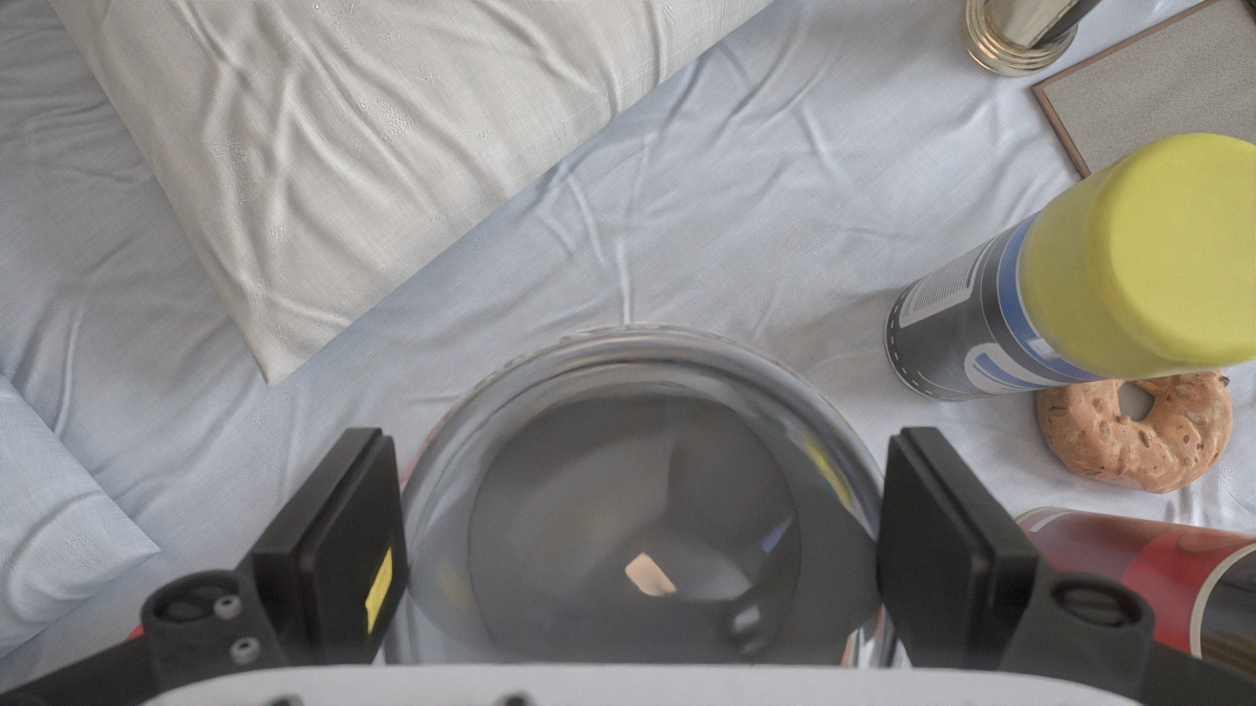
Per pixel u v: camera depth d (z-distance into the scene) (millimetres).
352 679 76
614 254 431
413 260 376
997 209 433
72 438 423
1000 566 102
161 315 430
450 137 349
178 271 432
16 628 351
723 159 436
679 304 428
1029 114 438
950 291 341
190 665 88
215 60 341
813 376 424
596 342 152
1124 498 416
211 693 74
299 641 106
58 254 434
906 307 397
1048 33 409
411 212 356
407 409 423
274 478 420
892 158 436
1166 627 277
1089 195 242
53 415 425
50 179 439
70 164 440
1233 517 415
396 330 427
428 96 342
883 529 141
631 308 428
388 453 137
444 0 336
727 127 438
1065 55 441
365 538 126
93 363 427
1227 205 232
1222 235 231
